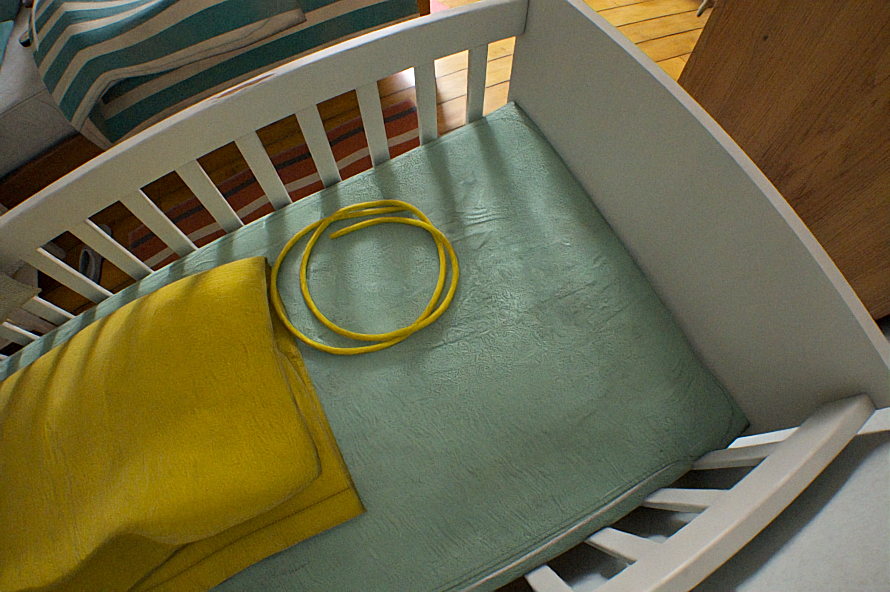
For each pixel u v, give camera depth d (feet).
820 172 1.758
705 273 1.558
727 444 1.650
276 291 1.919
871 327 0.969
